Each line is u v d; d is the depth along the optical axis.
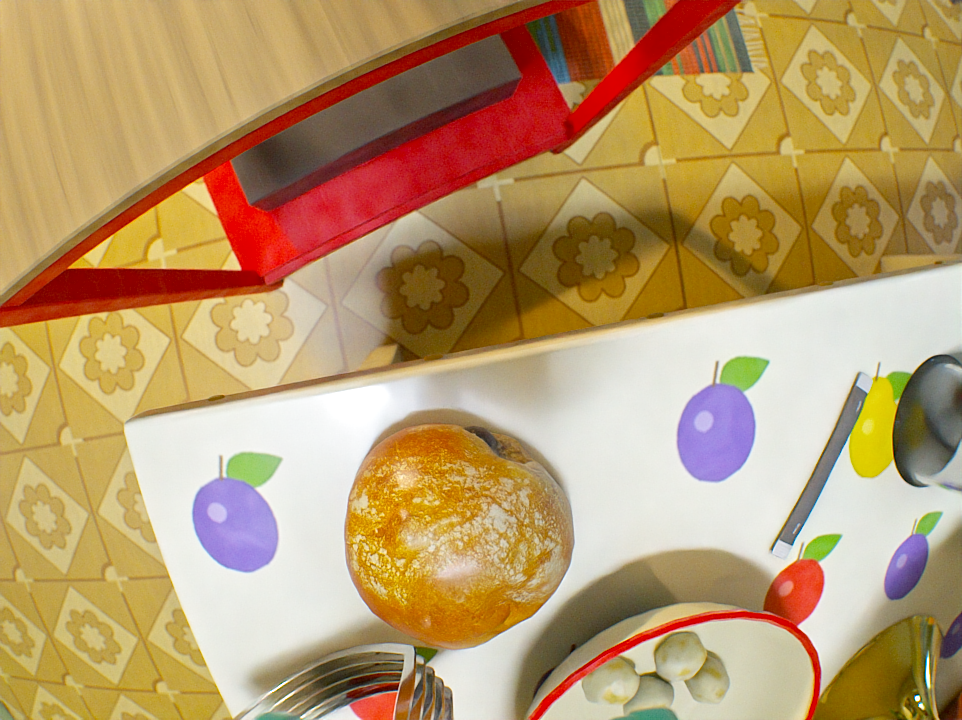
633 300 1.052
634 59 0.544
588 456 0.283
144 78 0.229
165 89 0.231
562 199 1.023
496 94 0.789
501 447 0.265
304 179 0.758
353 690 0.289
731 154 1.037
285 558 0.278
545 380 0.277
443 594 0.219
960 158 1.081
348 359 1.026
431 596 0.220
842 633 0.314
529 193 1.018
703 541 0.294
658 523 0.290
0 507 0.997
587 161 1.019
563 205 1.024
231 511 0.273
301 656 0.284
